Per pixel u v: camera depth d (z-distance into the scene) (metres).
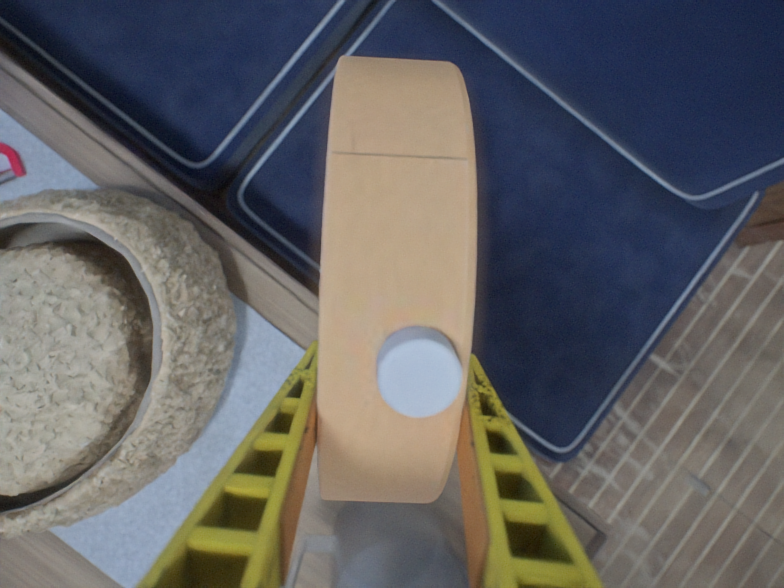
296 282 0.505
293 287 0.504
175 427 0.406
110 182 0.498
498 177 0.779
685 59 0.602
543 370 0.764
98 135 0.498
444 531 0.506
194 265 0.417
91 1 0.745
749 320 1.285
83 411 0.356
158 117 0.743
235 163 0.778
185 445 0.436
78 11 0.742
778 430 1.280
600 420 0.776
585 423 0.769
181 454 0.453
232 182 0.825
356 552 0.500
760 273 1.291
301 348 0.504
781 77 0.556
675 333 1.273
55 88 0.838
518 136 0.778
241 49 0.754
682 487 1.260
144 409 0.379
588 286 0.775
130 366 0.381
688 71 0.611
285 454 0.113
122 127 0.749
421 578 0.503
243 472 0.113
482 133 0.777
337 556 0.499
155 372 0.379
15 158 0.482
